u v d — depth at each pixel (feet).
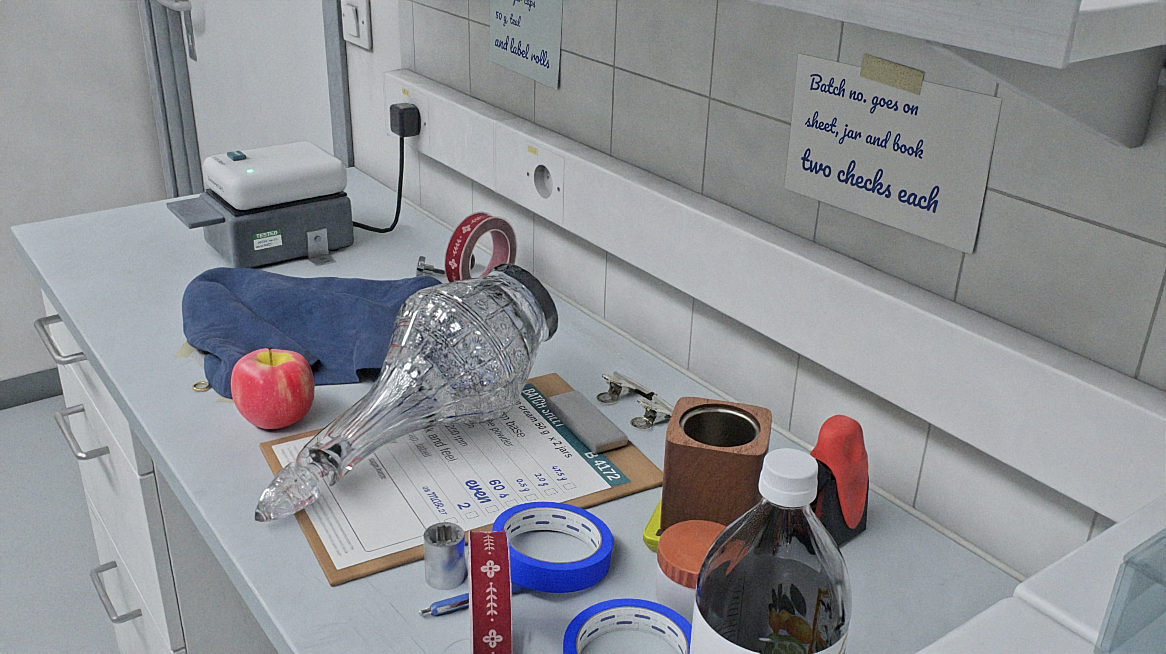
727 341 3.576
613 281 4.031
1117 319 2.440
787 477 1.837
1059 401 2.467
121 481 4.485
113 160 8.858
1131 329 2.418
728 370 3.608
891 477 3.123
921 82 2.709
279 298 4.000
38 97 8.350
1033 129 2.494
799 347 3.119
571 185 3.875
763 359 3.452
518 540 2.923
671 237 3.479
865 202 2.945
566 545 2.909
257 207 4.422
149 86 8.806
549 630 2.611
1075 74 2.033
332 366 3.756
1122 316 2.428
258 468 3.199
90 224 4.931
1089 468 2.446
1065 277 2.519
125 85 8.694
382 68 5.246
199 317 3.899
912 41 2.704
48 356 9.147
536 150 4.002
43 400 9.229
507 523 2.831
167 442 3.313
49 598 6.994
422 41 4.788
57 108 8.459
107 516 5.095
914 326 2.757
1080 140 2.408
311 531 2.908
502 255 4.363
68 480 8.181
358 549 2.840
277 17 6.716
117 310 4.133
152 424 3.404
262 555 2.837
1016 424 2.577
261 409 3.277
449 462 3.221
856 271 2.944
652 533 2.877
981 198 2.647
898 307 2.784
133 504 4.374
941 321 2.686
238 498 3.062
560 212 3.974
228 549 2.858
